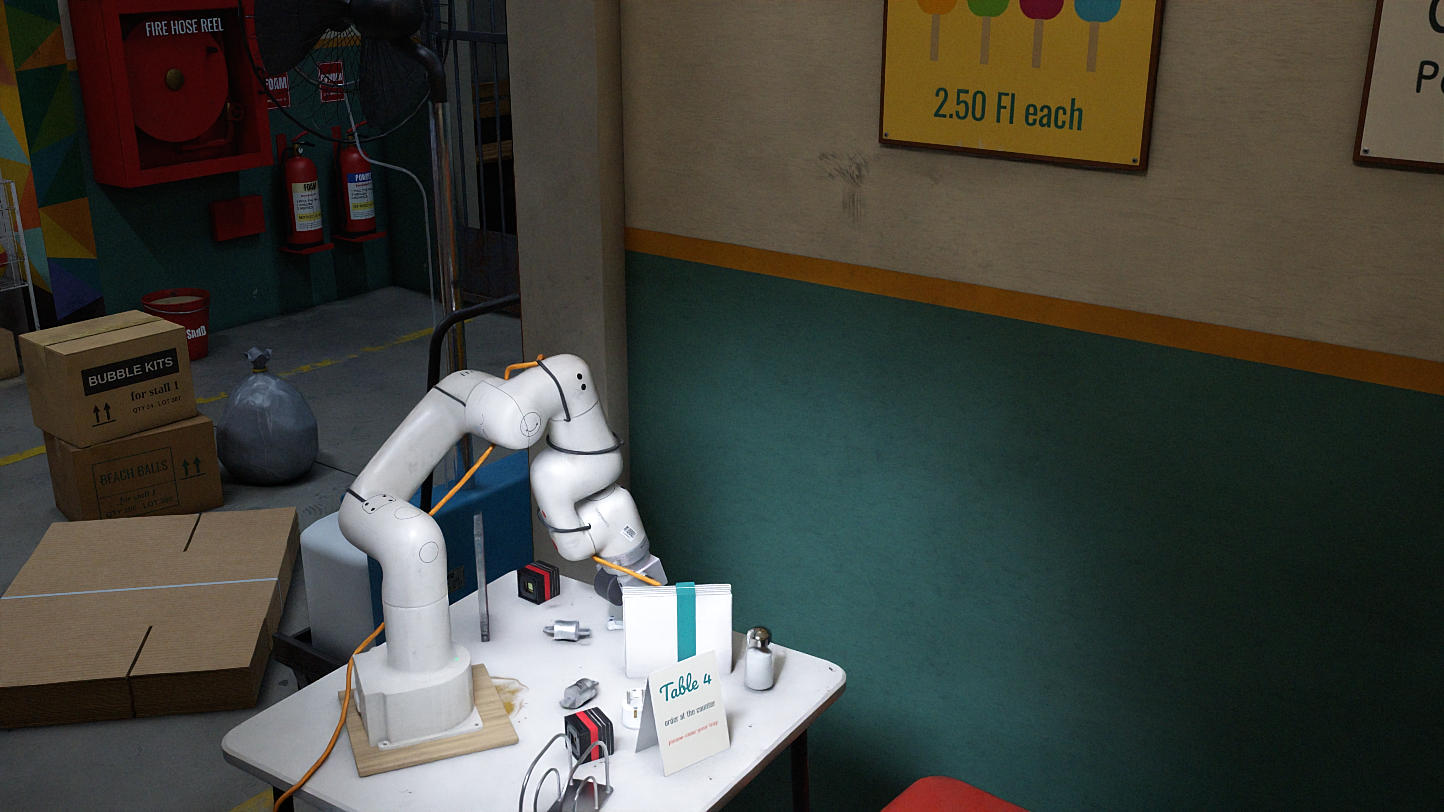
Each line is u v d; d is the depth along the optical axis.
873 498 2.177
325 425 4.791
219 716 3.038
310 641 3.114
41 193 5.126
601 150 2.243
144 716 3.033
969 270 1.965
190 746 2.927
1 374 5.244
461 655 1.725
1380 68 1.565
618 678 1.833
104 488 3.880
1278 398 1.751
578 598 2.049
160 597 3.348
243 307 5.959
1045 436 1.965
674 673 1.625
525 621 1.981
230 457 4.233
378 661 1.710
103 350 3.797
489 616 1.995
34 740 2.944
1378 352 1.663
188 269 5.700
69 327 3.962
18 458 4.486
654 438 2.425
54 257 5.217
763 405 2.257
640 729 1.649
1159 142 1.752
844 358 2.135
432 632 1.659
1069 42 1.772
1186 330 1.798
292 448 4.226
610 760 1.654
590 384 1.749
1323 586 1.784
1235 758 1.927
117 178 5.187
